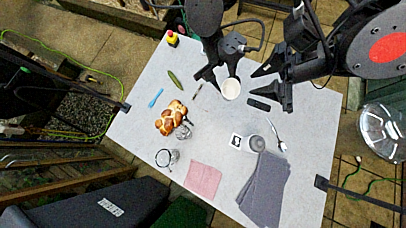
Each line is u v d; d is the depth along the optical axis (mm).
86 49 1812
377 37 96
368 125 724
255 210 461
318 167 514
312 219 468
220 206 512
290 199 494
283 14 1638
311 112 578
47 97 1032
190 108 643
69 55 1815
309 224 465
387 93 1000
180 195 1126
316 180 493
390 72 98
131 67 1637
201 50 716
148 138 621
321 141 540
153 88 697
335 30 146
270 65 247
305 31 131
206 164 562
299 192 497
